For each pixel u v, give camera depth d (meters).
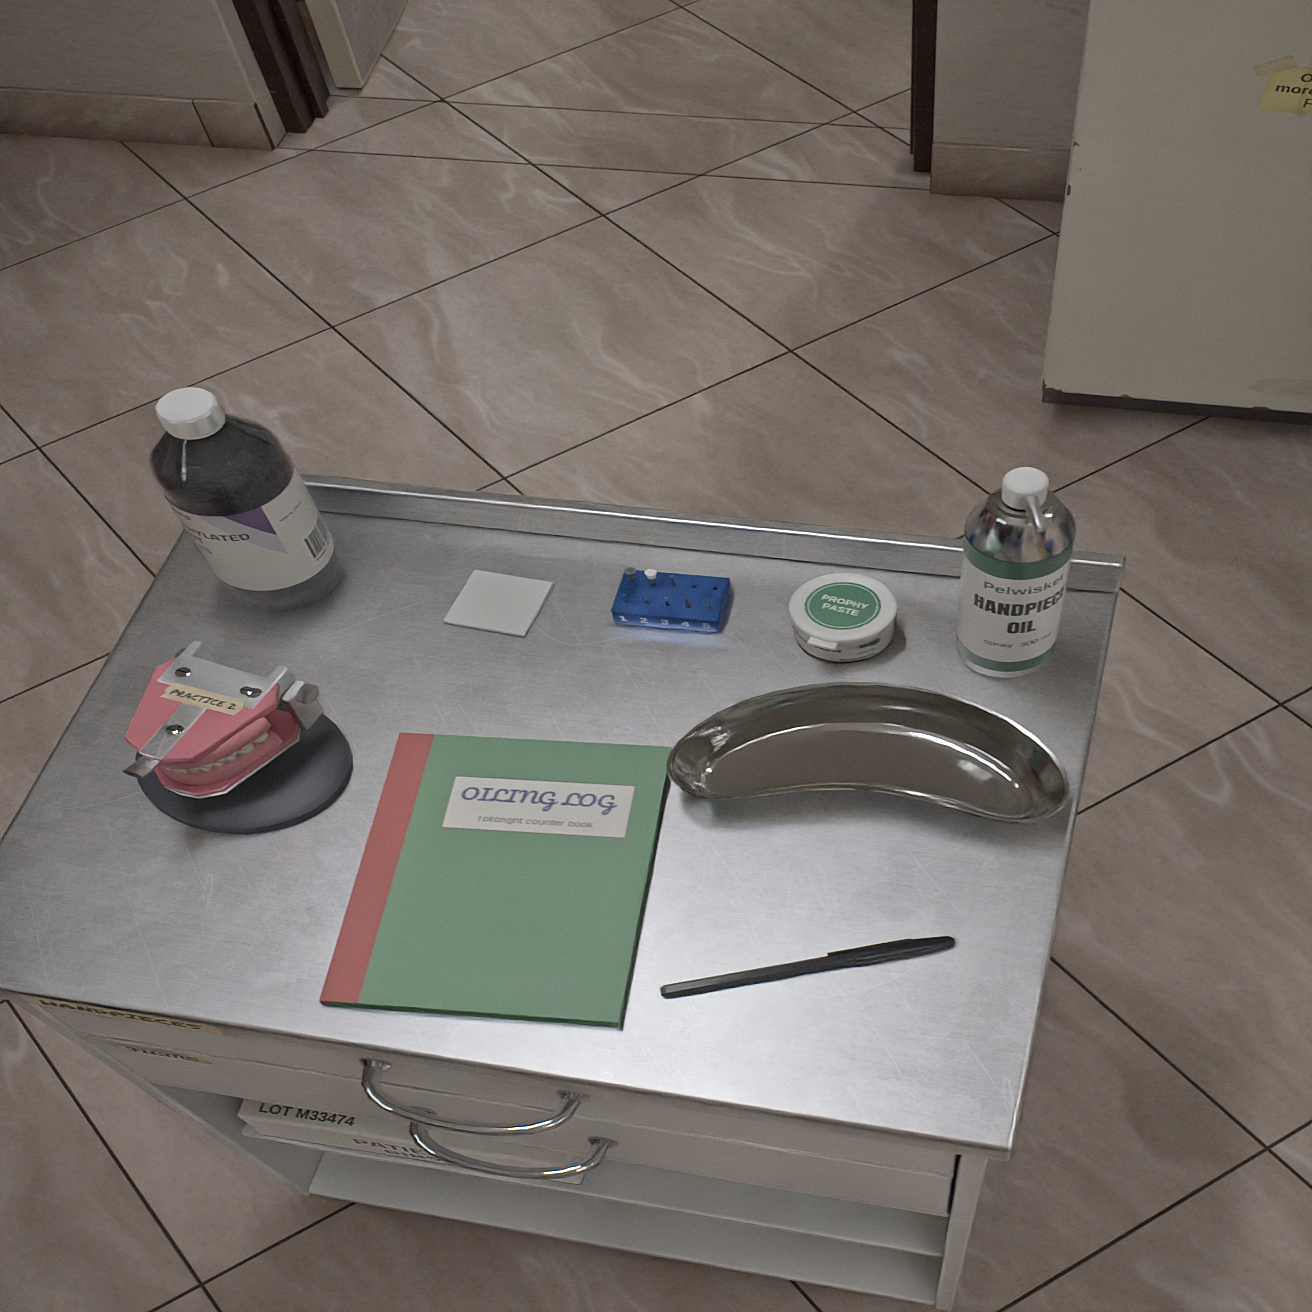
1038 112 2.351
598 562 1.156
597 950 0.975
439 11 2.880
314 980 0.989
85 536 2.242
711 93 2.691
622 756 1.050
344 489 1.170
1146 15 1.611
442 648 1.123
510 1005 0.959
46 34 2.570
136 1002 0.989
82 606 2.172
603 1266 1.637
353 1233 1.674
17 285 2.549
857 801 1.031
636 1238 1.549
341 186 2.627
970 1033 0.939
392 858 1.021
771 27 2.781
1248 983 1.754
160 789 1.061
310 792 1.051
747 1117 0.939
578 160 2.619
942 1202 1.107
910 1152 1.000
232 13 2.502
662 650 1.108
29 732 2.062
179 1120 1.757
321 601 1.155
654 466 2.237
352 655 1.126
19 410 2.392
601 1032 0.956
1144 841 1.859
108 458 2.323
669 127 2.649
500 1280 1.637
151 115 2.668
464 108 2.718
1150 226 1.849
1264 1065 1.702
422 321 2.434
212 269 2.536
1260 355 1.998
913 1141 0.917
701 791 1.033
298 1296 1.642
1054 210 2.468
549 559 1.161
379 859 1.021
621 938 0.978
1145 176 1.788
